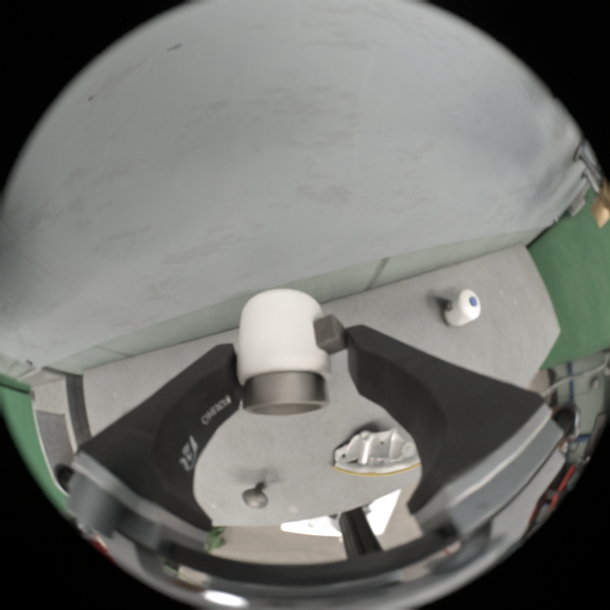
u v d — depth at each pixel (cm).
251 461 19.9
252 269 12.3
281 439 21.2
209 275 11.3
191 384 6.1
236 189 6.8
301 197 8.3
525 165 6.5
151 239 7.2
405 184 8.8
